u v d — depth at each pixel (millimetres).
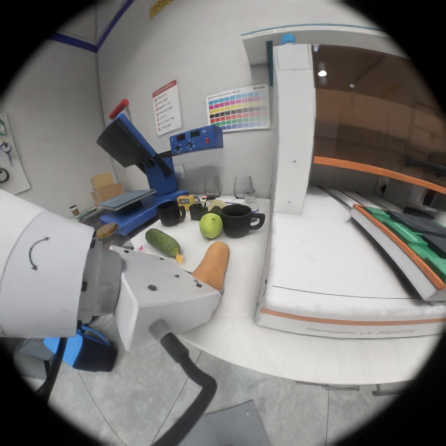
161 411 205
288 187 192
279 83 112
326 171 401
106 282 53
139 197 410
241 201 483
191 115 504
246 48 202
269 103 359
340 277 85
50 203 499
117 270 63
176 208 384
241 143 500
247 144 492
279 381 322
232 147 525
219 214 385
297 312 79
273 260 124
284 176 186
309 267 106
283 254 128
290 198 199
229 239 321
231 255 268
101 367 280
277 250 135
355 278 78
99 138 322
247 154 516
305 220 188
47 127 334
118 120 256
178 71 381
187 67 360
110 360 351
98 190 678
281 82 110
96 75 460
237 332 130
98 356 302
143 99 523
